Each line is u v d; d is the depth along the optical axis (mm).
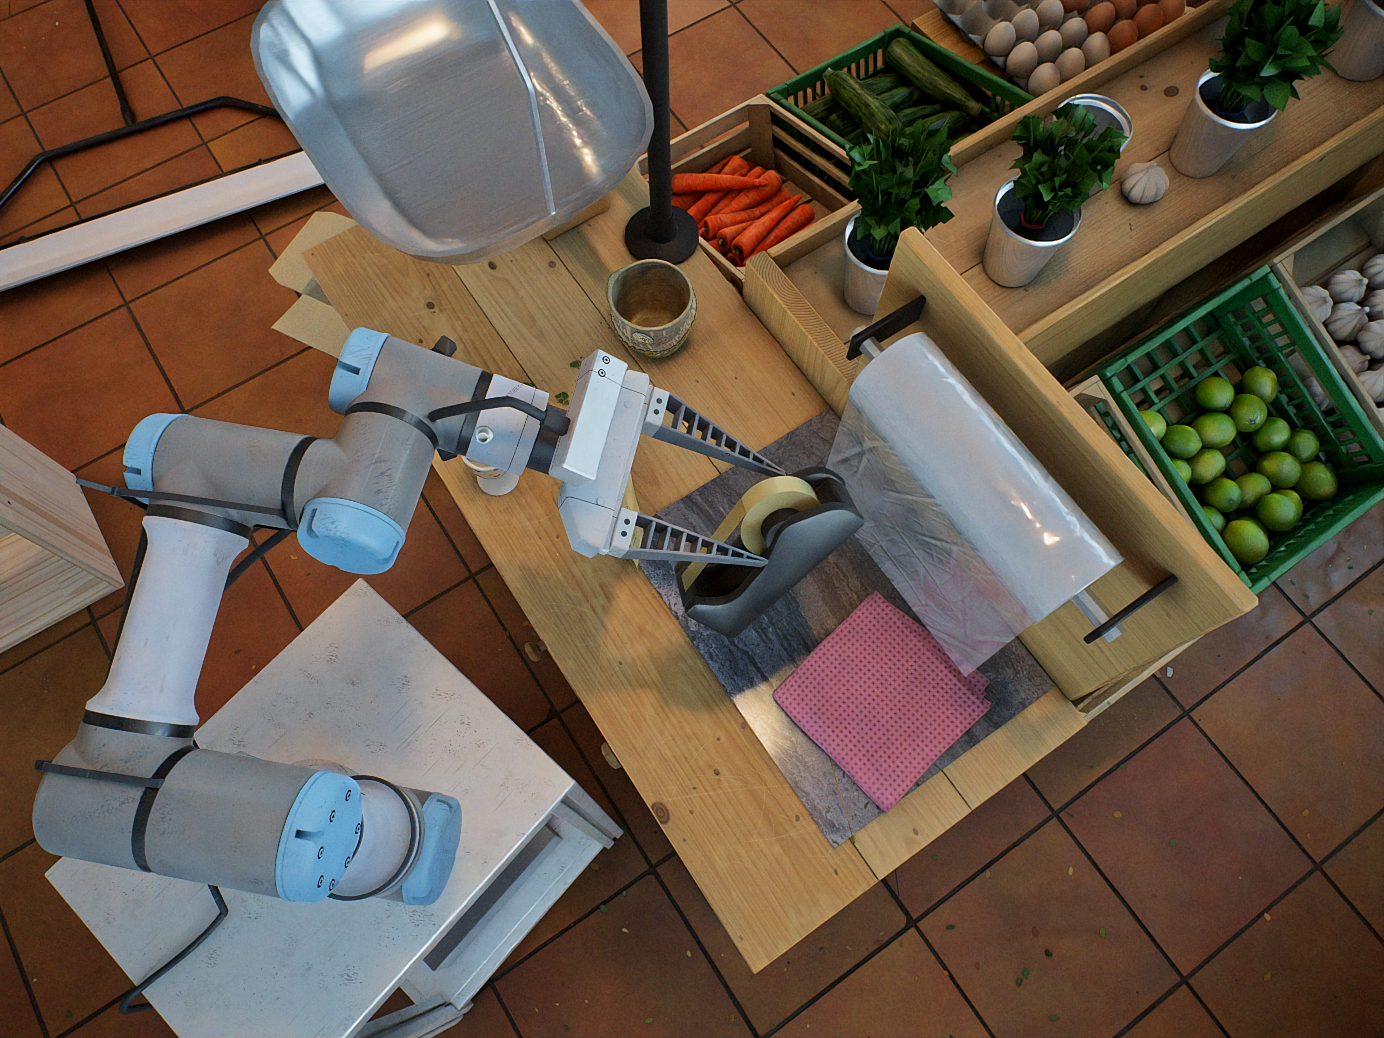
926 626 970
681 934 1676
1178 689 1837
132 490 599
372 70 875
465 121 862
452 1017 1488
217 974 906
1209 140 1077
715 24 2463
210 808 546
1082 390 1138
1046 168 897
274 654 1856
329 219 1921
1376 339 1280
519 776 974
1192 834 1740
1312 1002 1640
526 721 1811
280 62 822
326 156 796
